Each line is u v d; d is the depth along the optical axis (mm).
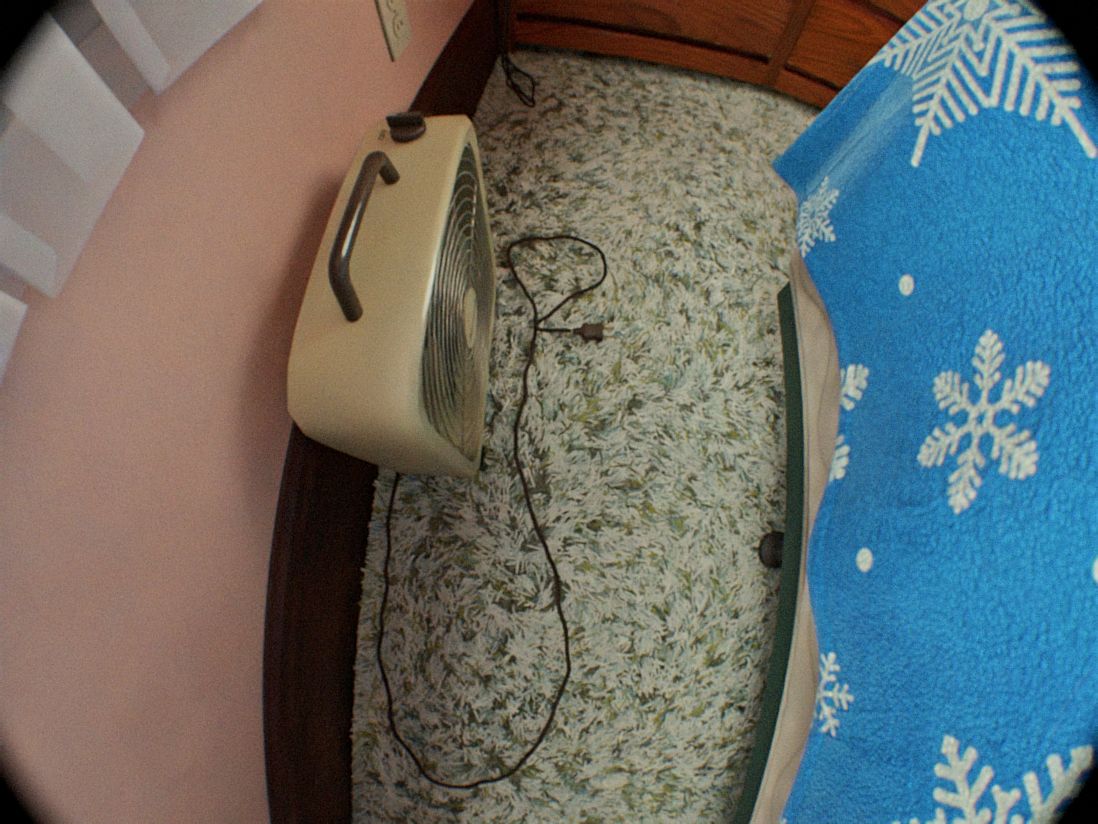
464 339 389
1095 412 67
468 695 466
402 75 404
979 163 116
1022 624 86
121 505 161
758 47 609
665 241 627
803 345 357
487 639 486
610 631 494
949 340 157
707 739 458
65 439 122
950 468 141
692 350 584
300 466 351
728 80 764
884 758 138
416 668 475
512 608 499
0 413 83
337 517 423
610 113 707
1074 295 78
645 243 624
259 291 274
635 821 420
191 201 181
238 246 238
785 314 408
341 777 396
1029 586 86
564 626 484
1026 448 99
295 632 332
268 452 315
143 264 159
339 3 236
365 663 472
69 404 124
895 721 142
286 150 257
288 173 270
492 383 565
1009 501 102
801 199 285
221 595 251
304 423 249
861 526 193
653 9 575
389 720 447
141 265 157
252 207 241
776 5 497
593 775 444
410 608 496
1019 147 89
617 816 430
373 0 280
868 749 152
